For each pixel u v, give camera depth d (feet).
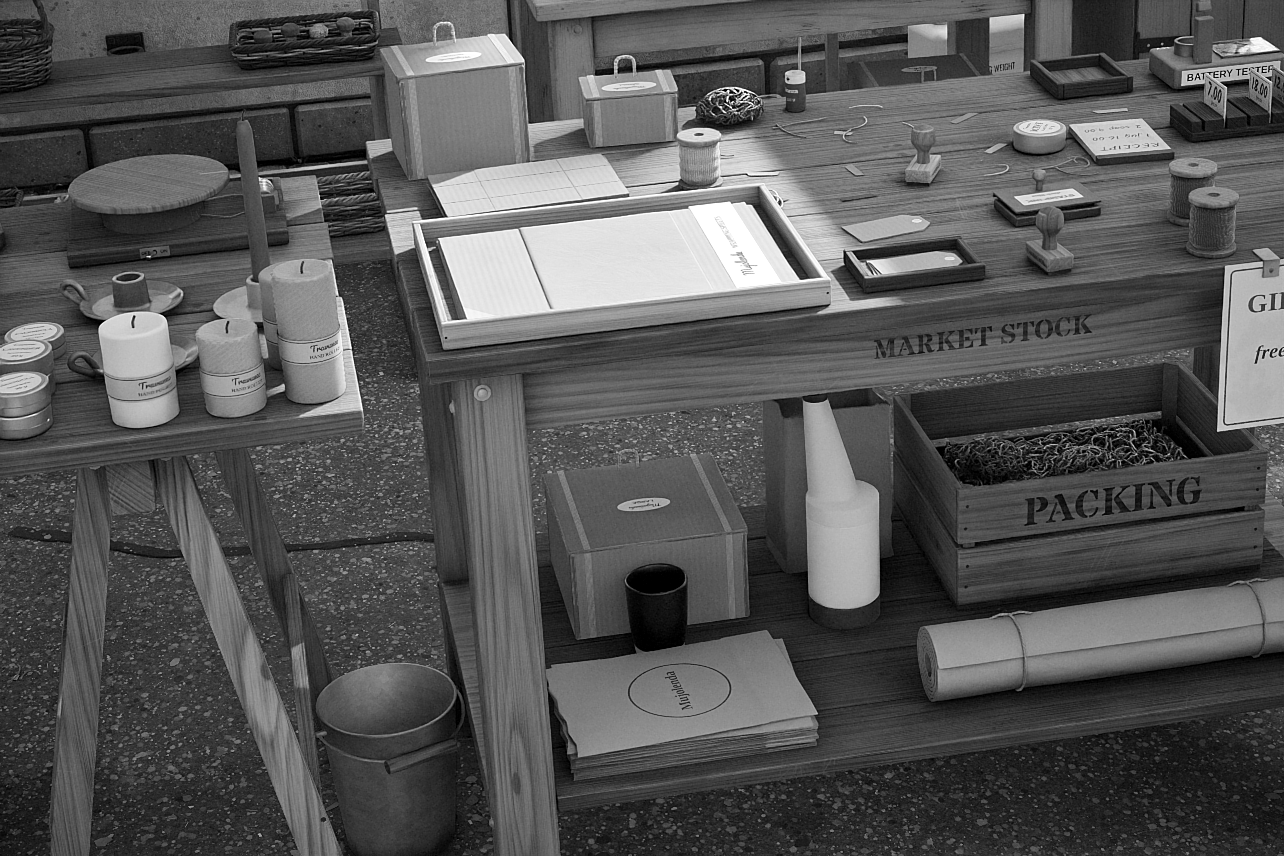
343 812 10.035
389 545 12.590
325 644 11.702
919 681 9.605
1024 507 9.920
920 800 10.253
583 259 8.644
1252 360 8.604
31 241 9.677
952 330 8.575
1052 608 10.064
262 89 17.997
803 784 10.407
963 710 9.393
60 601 12.233
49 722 11.191
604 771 9.103
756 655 9.609
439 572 10.728
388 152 10.028
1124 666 9.437
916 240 8.815
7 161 17.870
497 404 8.299
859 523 9.801
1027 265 8.536
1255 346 8.584
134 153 18.013
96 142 17.930
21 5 17.446
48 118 17.807
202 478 13.423
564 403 8.428
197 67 14.552
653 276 8.460
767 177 9.511
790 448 10.226
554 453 13.472
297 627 10.119
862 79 14.913
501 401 8.297
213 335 8.008
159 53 14.867
